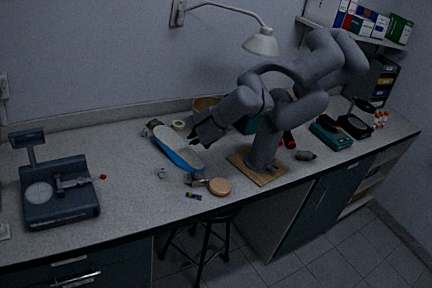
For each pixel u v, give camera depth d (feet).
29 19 2.540
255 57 4.665
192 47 3.949
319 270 5.930
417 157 6.491
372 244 6.781
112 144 3.553
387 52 6.664
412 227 6.809
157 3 3.277
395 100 6.780
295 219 4.920
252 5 3.994
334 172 4.521
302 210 4.752
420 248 6.569
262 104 2.749
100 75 3.467
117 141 3.619
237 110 2.684
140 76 3.801
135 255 2.985
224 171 3.593
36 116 3.266
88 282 2.835
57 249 2.259
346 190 5.506
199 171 3.448
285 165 3.938
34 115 3.241
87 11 2.876
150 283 3.575
